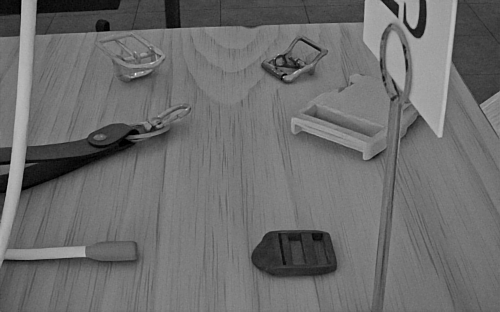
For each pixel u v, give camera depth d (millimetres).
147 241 401
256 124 506
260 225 411
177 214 422
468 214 415
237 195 436
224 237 403
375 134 482
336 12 2711
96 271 381
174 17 1082
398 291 363
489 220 409
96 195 439
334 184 444
